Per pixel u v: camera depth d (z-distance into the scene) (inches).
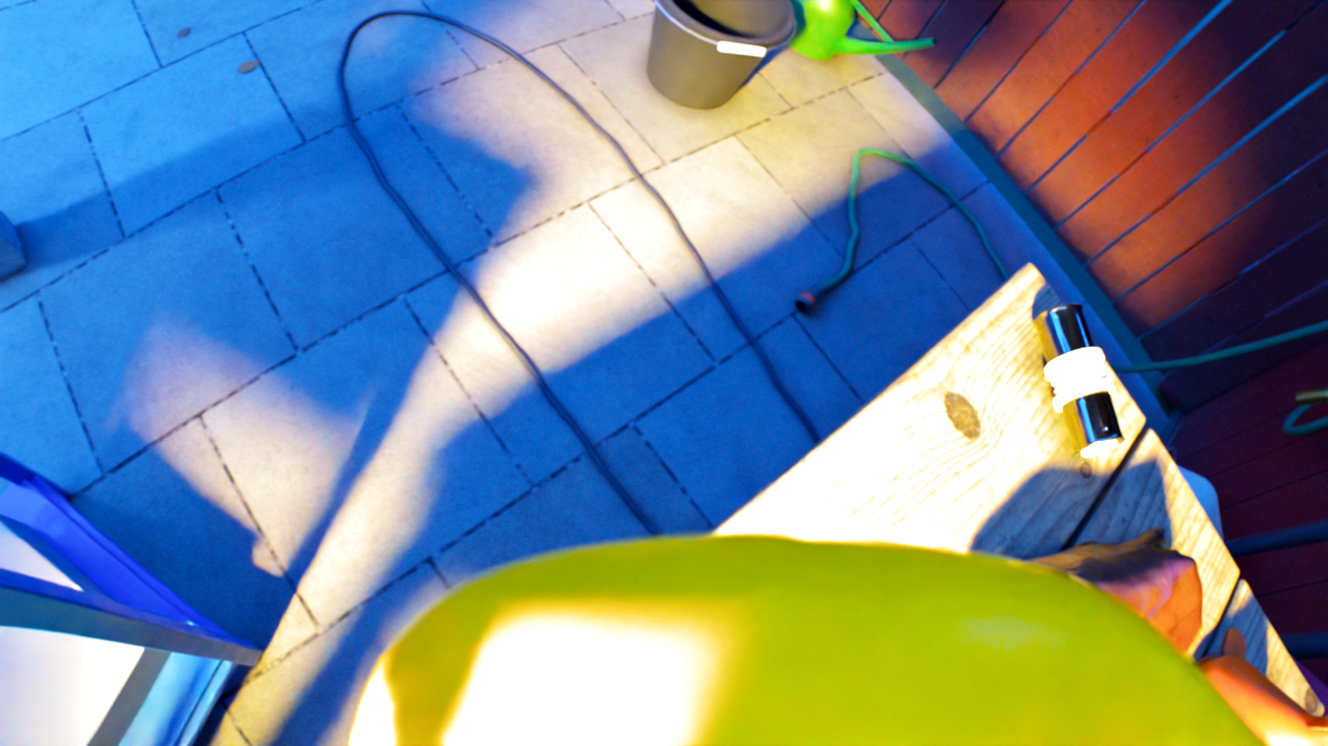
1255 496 41.03
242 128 48.77
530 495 45.23
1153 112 52.79
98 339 39.75
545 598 2.07
